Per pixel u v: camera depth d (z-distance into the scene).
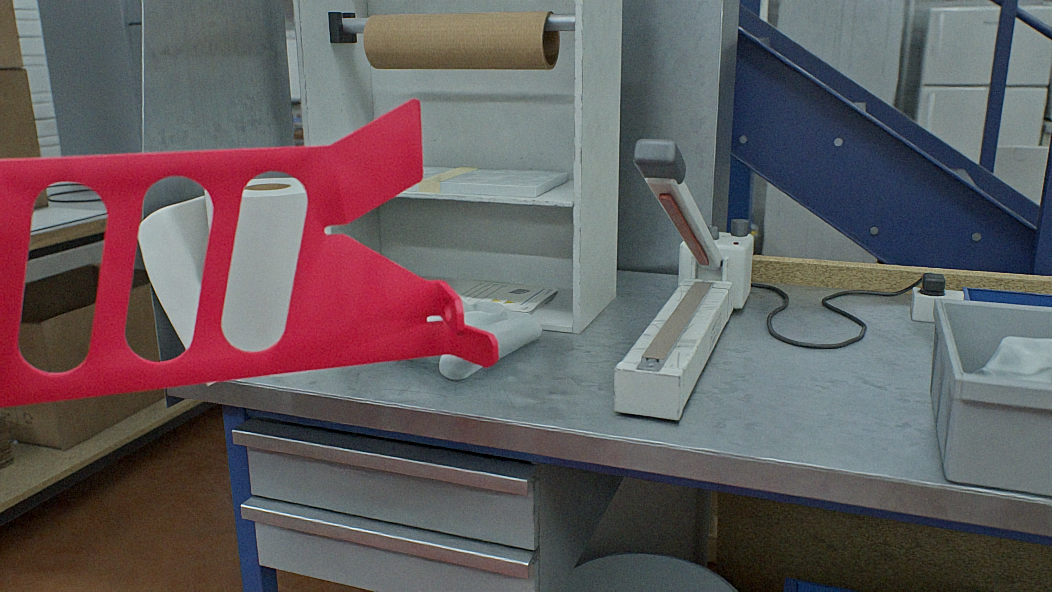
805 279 1.631
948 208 1.846
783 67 1.885
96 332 0.832
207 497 2.652
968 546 1.789
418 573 1.236
